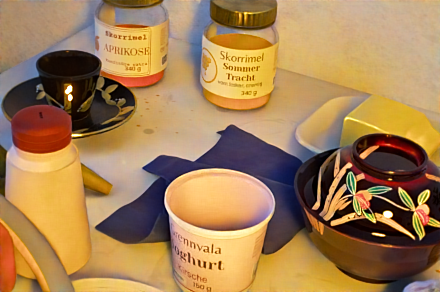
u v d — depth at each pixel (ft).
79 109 2.370
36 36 3.403
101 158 2.291
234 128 2.424
